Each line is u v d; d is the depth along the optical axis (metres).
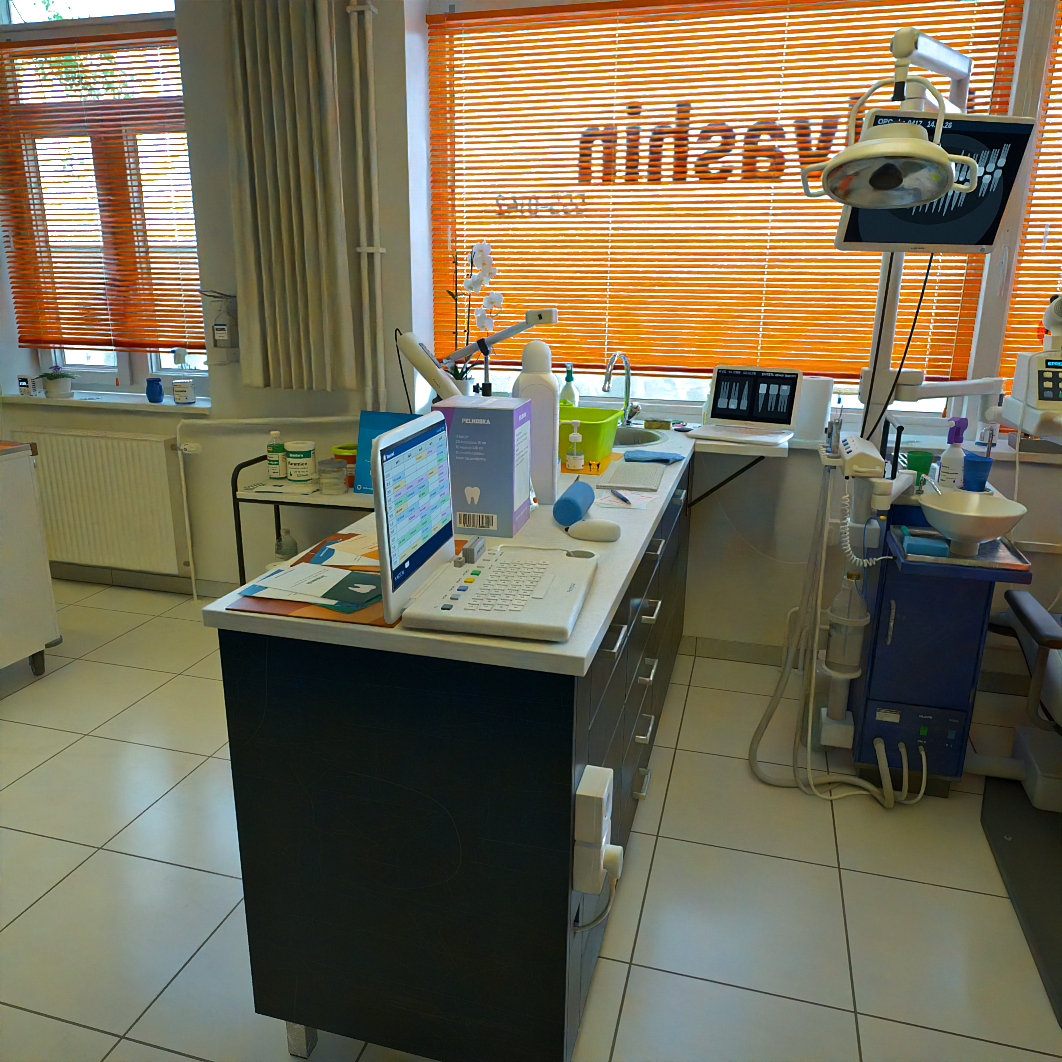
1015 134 1.899
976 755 2.411
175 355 3.545
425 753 1.266
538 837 1.251
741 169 2.949
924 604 2.236
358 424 3.416
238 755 1.365
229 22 3.004
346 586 1.369
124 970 1.758
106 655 3.229
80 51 3.597
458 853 1.298
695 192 3.098
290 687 1.301
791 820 2.279
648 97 2.970
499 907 1.305
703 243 3.137
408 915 1.358
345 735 1.297
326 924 1.411
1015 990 1.734
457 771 1.259
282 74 3.010
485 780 1.250
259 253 3.219
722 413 2.951
